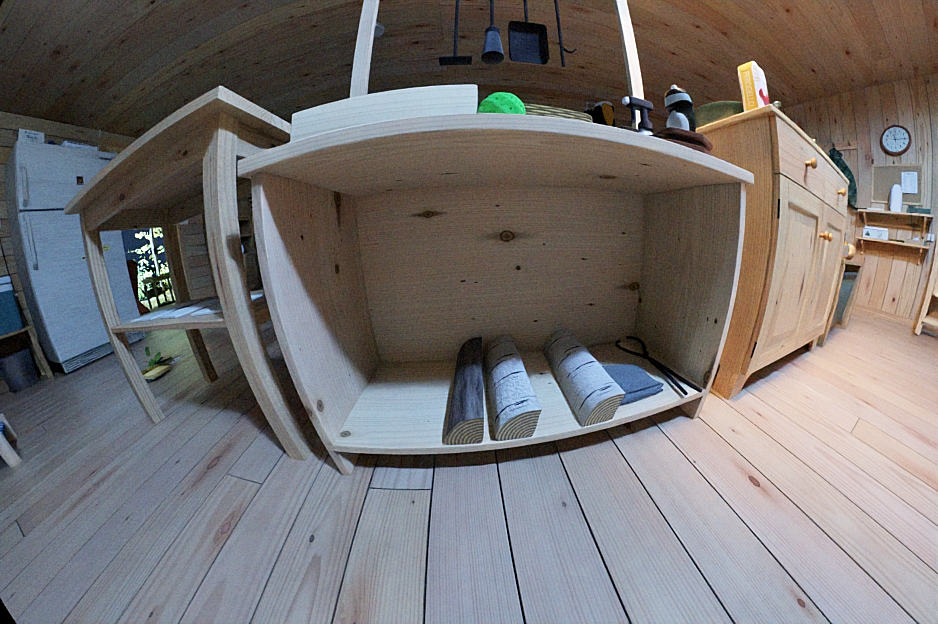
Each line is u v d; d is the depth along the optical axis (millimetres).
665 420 512
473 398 419
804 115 1088
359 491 342
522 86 2066
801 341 540
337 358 428
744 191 336
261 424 444
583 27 1130
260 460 338
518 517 323
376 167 334
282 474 326
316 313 370
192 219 1536
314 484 330
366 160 293
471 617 162
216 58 552
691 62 1235
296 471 345
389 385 554
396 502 335
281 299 277
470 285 645
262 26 555
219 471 263
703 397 472
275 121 283
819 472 216
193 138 171
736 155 428
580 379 490
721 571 158
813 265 444
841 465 196
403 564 226
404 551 247
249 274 2350
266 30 600
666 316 612
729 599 116
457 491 374
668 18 852
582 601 177
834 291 542
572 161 378
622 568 214
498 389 477
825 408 353
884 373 330
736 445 376
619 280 712
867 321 764
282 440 355
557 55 1513
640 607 152
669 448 425
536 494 368
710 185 407
